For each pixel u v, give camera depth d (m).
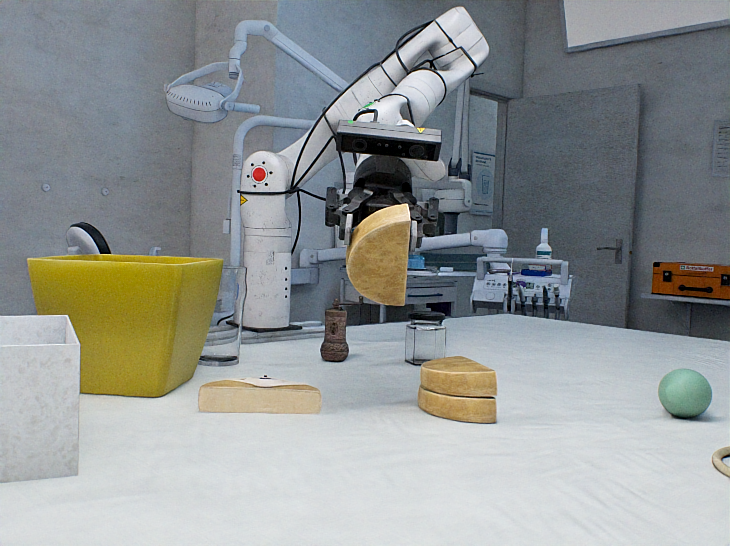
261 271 1.338
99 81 3.727
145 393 0.868
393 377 1.053
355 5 3.909
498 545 0.487
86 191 3.717
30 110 3.499
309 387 0.842
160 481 0.585
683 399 0.840
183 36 4.044
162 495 0.555
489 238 3.150
